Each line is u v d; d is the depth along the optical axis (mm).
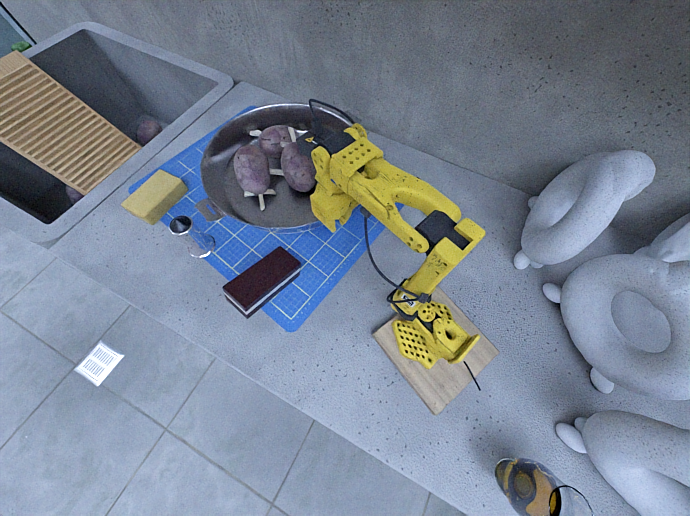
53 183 919
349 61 556
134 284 485
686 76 357
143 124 958
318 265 509
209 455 1031
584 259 535
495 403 422
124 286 483
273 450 1044
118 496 973
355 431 400
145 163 606
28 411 1073
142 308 467
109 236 524
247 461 1027
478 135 553
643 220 534
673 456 276
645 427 303
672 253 454
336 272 504
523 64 427
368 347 451
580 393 432
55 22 941
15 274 1309
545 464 390
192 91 819
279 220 540
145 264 502
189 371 1152
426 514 977
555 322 479
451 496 372
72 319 1228
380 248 531
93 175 802
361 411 412
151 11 698
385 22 470
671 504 328
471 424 409
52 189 914
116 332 1210
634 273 354
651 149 437
